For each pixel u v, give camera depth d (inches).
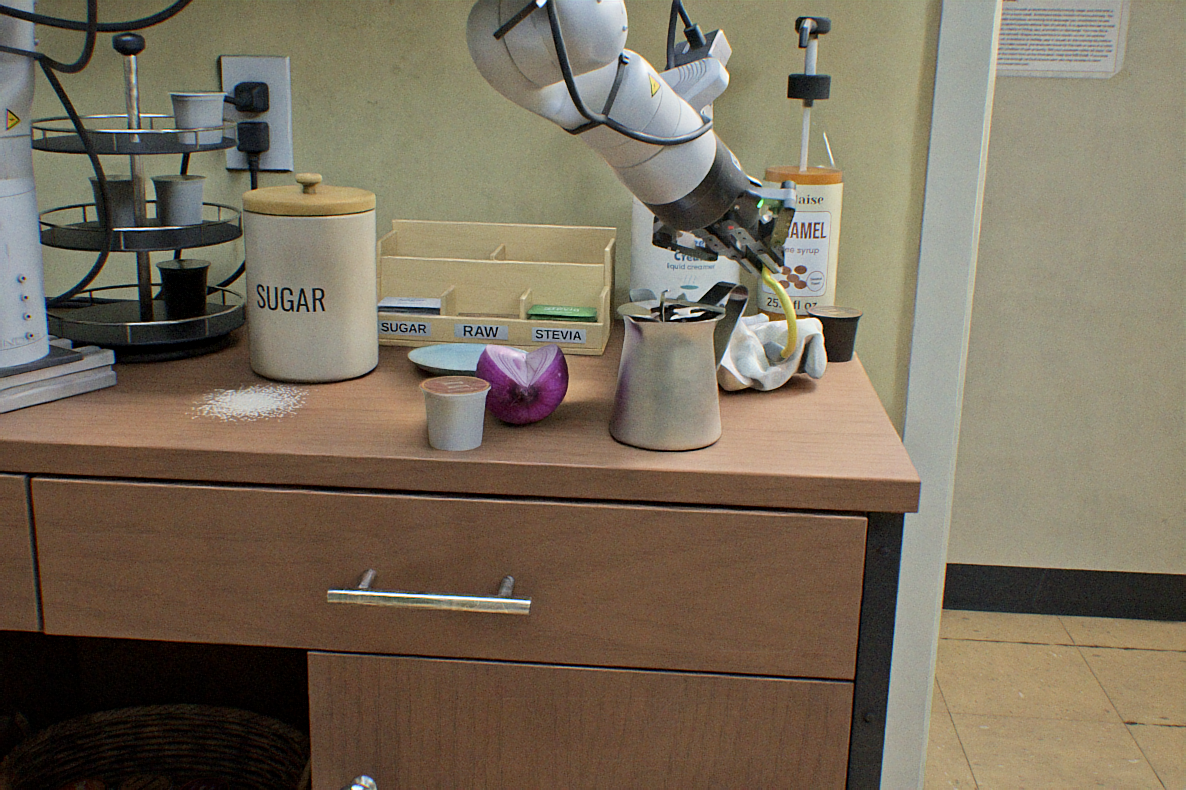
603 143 36.73
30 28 38.79
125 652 59.78
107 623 38.98
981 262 104.11
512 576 37.50
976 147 51.12
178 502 37.78
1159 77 99.44
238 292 50.42
